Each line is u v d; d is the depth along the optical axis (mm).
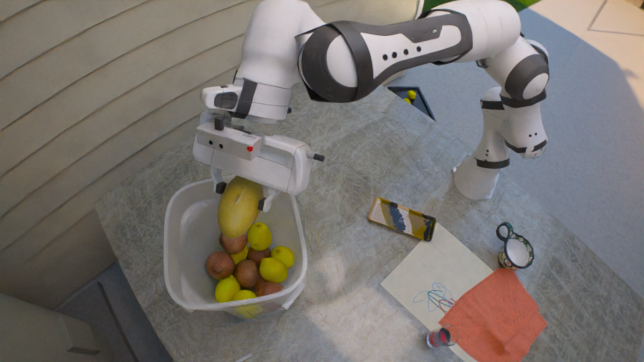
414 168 1088
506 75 490
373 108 1260
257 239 762
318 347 745
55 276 1218
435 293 831
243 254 804
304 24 390
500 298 814
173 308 781
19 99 695
